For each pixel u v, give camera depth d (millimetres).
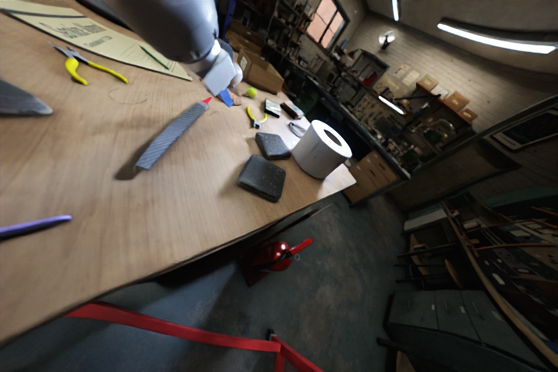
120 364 380
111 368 370
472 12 1447
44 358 343
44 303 77
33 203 96
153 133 202
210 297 640
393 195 3266
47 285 80
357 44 3110
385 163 1460
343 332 850
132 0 76
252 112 420
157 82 275
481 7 1377
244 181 224
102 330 397
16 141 111
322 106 2170
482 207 2006
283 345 507
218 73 185
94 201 118
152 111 224
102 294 92
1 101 114
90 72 195
